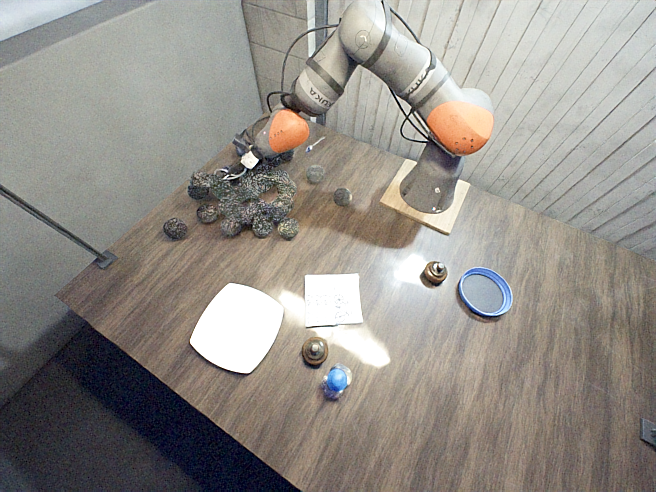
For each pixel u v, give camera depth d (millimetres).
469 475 719
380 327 911
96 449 1292
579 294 990
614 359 877
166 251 1034
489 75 1302
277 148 983
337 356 861
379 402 800
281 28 1543
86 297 935
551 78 1191
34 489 1211
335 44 782
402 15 1292
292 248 1055
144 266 1000
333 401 798
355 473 715
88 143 1194
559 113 1271
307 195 1192
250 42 1716
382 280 997
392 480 710
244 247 1052
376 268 1022
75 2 1098
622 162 1292
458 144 824
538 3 1046
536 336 909
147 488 1226
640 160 1247
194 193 1101
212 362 825
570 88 1183
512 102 1338
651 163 1238
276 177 1195
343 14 702
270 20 1540
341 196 1128
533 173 1546
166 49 1304
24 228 1126
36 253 1205
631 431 777
